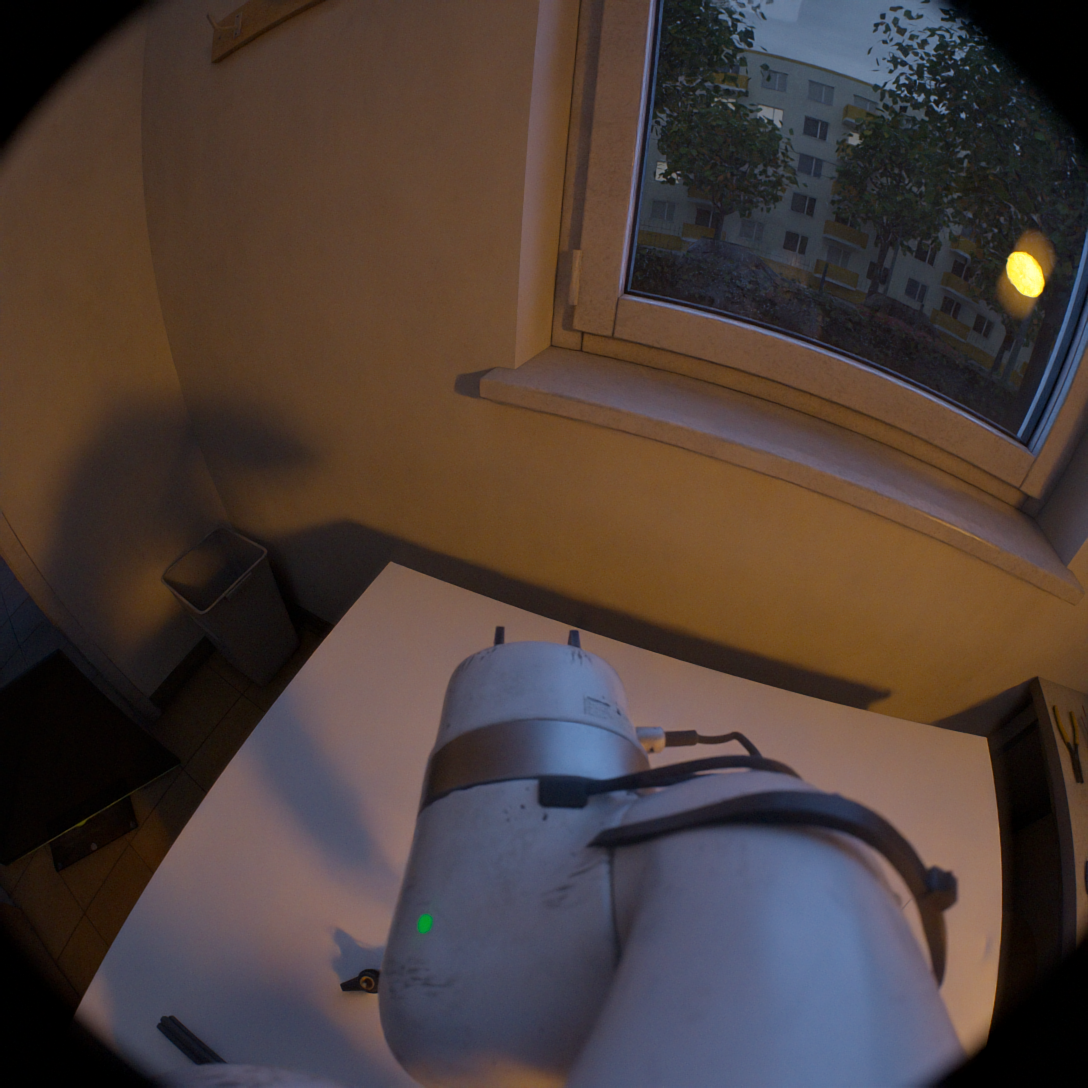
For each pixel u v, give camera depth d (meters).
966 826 0.320
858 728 0.455
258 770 0.376
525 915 0.064
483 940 0.063
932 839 0.321
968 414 0.434
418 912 0.075
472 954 0.060
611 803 0.097
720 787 0.072
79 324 0.547
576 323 0.591
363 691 0.471
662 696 0.497
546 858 0.078
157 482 0.922
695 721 0.472
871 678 0.632
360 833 0.349
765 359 0.517
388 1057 0.180
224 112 0.389
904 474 0.461
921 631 0.536
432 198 0.442
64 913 0.414
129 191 0.496
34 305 0.411
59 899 0.436
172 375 0.865
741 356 0.529
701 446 0.478
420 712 0.461
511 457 0.653
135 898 0.578
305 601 1.309
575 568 0.743
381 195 0.455
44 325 0.458
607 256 0.513
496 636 0.196
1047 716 0.391
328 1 0.245
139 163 0.473
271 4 0.229
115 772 0.720
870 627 0.575
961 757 0.398
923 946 0.221
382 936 0.275
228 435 0.931
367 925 0.280
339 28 0.281
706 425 0.480
